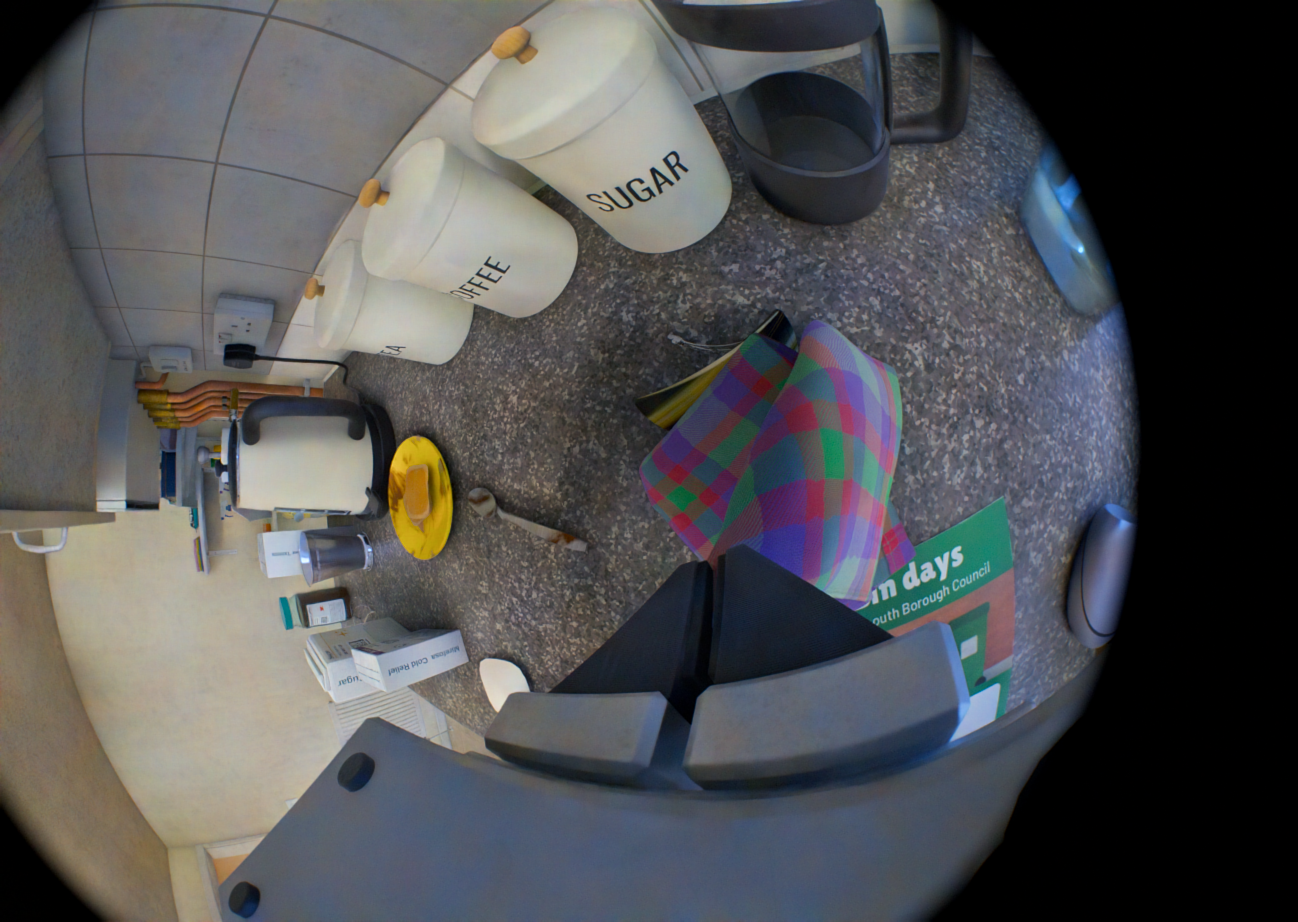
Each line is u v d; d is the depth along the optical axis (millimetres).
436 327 331
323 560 472
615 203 161
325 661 344
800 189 112
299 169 210
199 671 1107
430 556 377
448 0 88
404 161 183
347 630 433
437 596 402
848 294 127
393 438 468
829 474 68
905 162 71
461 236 194
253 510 1335
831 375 83
